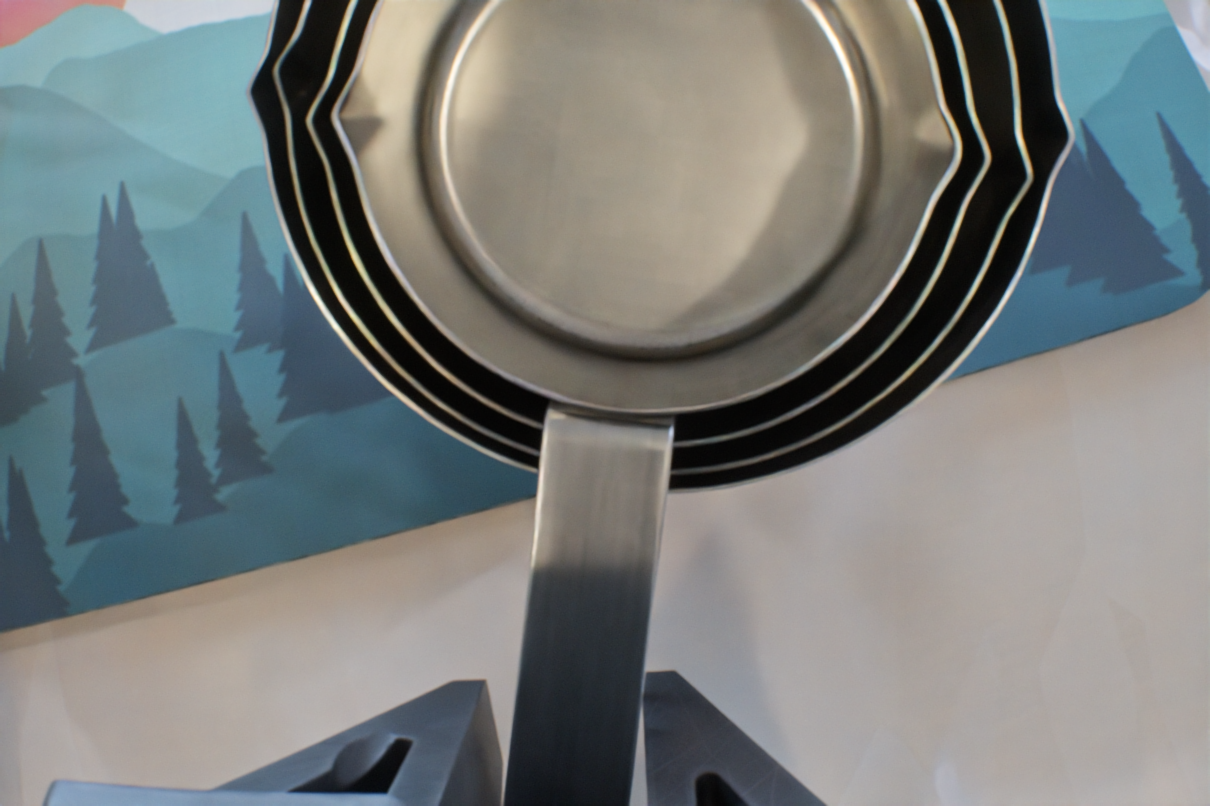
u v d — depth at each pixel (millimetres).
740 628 149
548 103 119
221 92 172
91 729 153
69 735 153
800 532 152
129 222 168
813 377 105
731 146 119
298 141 102
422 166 118
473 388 101
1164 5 162
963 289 99
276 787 91
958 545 149
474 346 98
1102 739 141
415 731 105
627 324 123
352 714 151
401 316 102
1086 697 142
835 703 146
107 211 169
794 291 121
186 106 172
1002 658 145
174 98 173
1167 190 155
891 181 106
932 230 101
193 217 167
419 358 111
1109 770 139
